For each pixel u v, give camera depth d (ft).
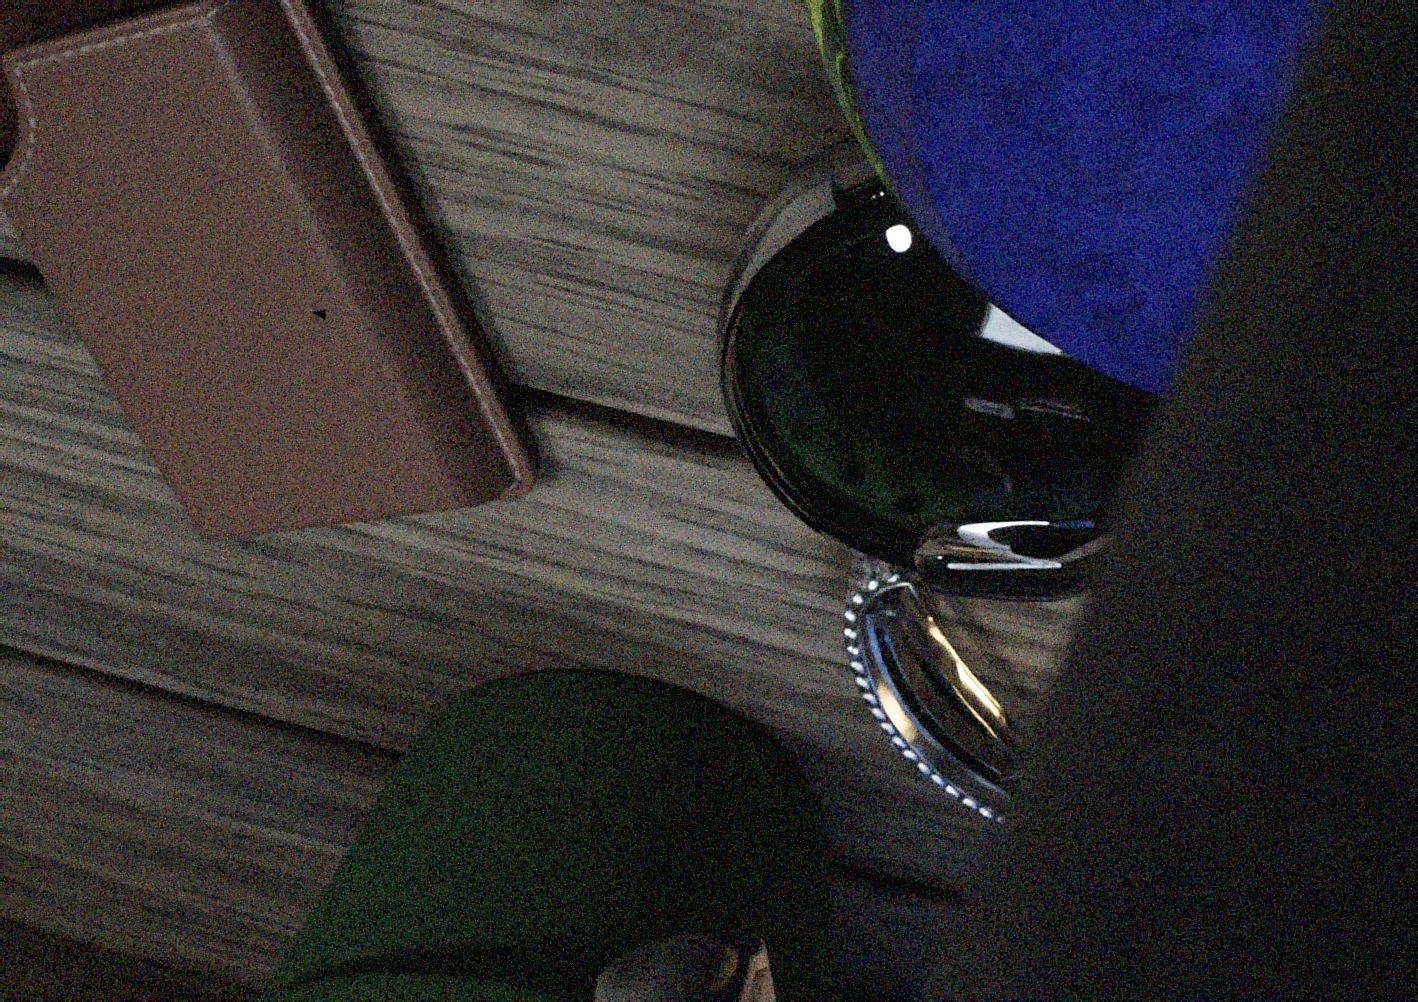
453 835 1.317
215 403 1.250
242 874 1.663
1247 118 0.608
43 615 1.498
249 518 1.309
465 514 1.358
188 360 1.231
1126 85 0.610
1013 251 0.653
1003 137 0.629
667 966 0.580
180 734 1.560
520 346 1.262
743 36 1.099
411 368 1.220
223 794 1.598
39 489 1.413
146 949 1.762
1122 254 0.645
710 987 0.570
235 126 1.116
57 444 1.382
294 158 1.131
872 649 1.307
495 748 1.378
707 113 1.134
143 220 1.168
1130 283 0.651
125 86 1.110
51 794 1.641
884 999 1.622
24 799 1.652
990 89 0.620
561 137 1.160
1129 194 0.632
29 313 1.310
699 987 0.569
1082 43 0.605
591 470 1.314
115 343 1.232
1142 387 0.674
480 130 1.166
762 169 1.151
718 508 1.317
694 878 1.307
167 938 1.744
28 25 1.154
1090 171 0.630
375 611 1.432
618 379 1.265
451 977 1.197
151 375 1.244
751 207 1.169
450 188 1.195
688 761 1.378
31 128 1.140
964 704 1.327
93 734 1.580
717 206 1.172
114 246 1.184
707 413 1.271
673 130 1.145
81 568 1.457
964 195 0.644
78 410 1.358
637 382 1.264
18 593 1.487
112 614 1.483
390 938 1.254
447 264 1.223
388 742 1.520
